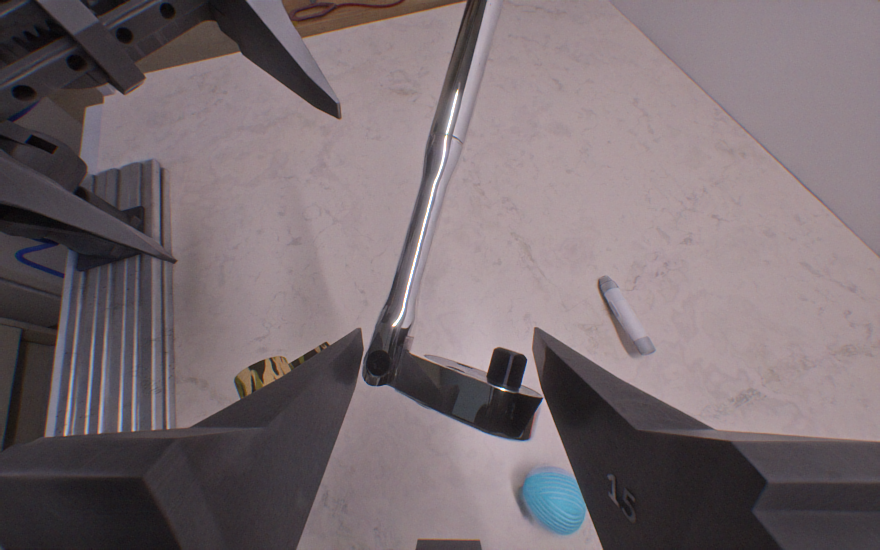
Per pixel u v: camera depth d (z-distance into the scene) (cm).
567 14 62.7
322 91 13.3
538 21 61.8
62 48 11.8
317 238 42.4
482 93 53.6
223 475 5.8
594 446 8.3
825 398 33.7
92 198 34.2
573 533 29.3
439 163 13.4
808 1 39.1
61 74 12.0
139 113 52.5
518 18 62.3
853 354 35.6
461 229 42.7
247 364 35.8
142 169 44.3
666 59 56.7
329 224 43.3
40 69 11.4
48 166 28.6
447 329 37.2
